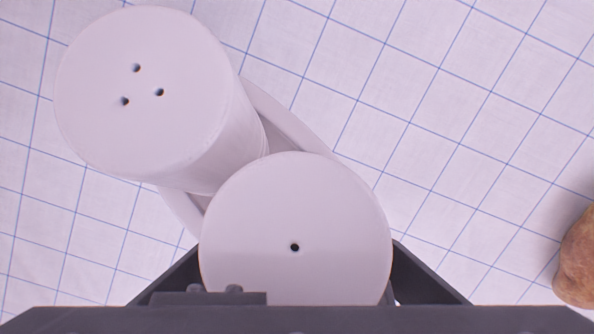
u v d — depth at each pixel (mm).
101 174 296
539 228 314
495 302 342
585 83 270
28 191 302
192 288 78
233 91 92
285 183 87
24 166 294
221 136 92
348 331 66
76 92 91
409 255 120
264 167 87
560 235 316
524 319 67
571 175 296
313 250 84
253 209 86
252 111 128
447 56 263
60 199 304
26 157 291
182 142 89
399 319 67
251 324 67
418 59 264
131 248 321
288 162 87
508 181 298
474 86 271
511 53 263
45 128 283
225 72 91
